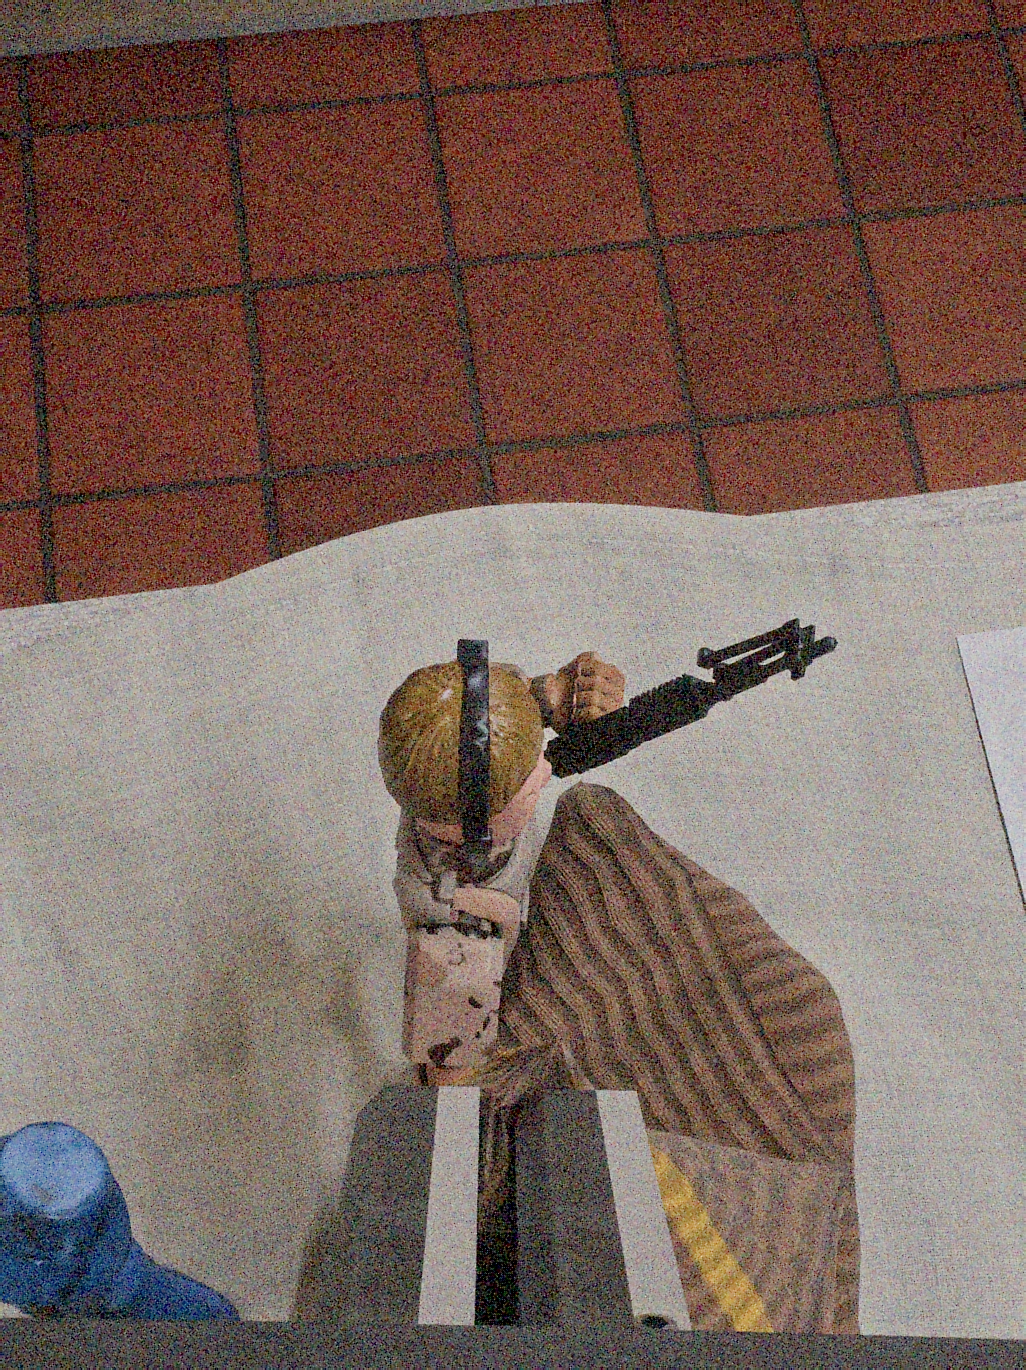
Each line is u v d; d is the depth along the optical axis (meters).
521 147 1.467
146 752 0.302
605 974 0.255
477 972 0.216
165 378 1.372
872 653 0.313
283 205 1.438
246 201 1.438
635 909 0.257
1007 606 0.317
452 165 1.458
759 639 0.207
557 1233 0.113
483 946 0.216
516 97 1.486
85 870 0.294
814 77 1.508
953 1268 0.274
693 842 0.299
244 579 0.315
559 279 1.418
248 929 0.291
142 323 1.391
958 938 0.294
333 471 1.349
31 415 1.357
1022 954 0.293
